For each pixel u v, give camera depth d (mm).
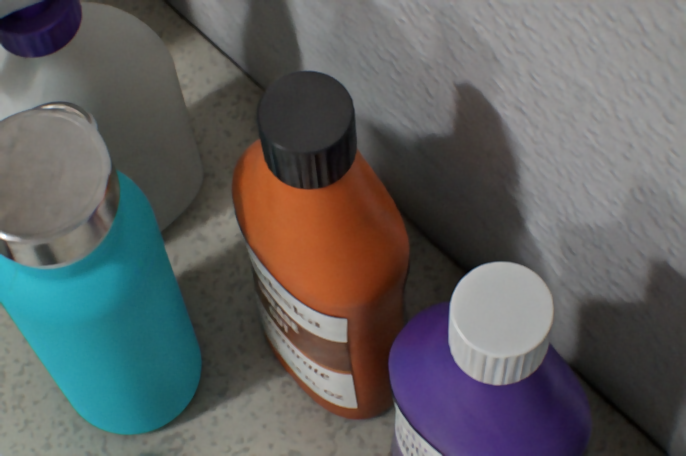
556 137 564
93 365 617
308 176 529
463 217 701
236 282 750
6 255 541
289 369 713
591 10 478
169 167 718
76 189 532
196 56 809
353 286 574
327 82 527
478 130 617
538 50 527
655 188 529
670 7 440
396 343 567
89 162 537
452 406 531
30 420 722
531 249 662
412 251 753
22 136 543
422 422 556
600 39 487
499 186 641
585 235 605
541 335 482
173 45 813
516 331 483
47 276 558
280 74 763
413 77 632
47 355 617
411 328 563
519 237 663
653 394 666
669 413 666
